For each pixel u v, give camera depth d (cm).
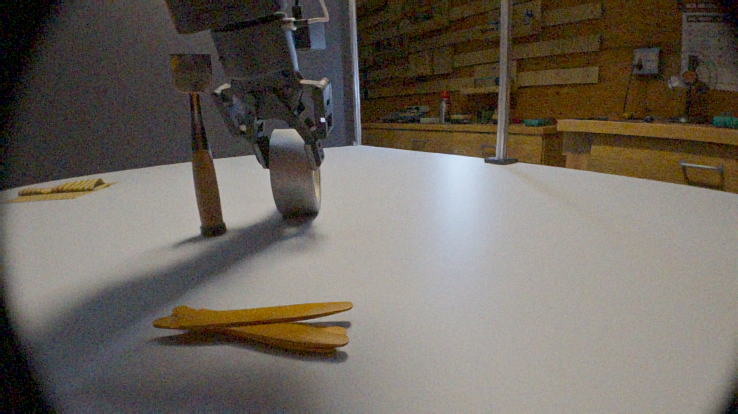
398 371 17.6
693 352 17.1
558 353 18.3
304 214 46.2
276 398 15.9
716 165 82.6
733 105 112.9
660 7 126.6
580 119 114.7
